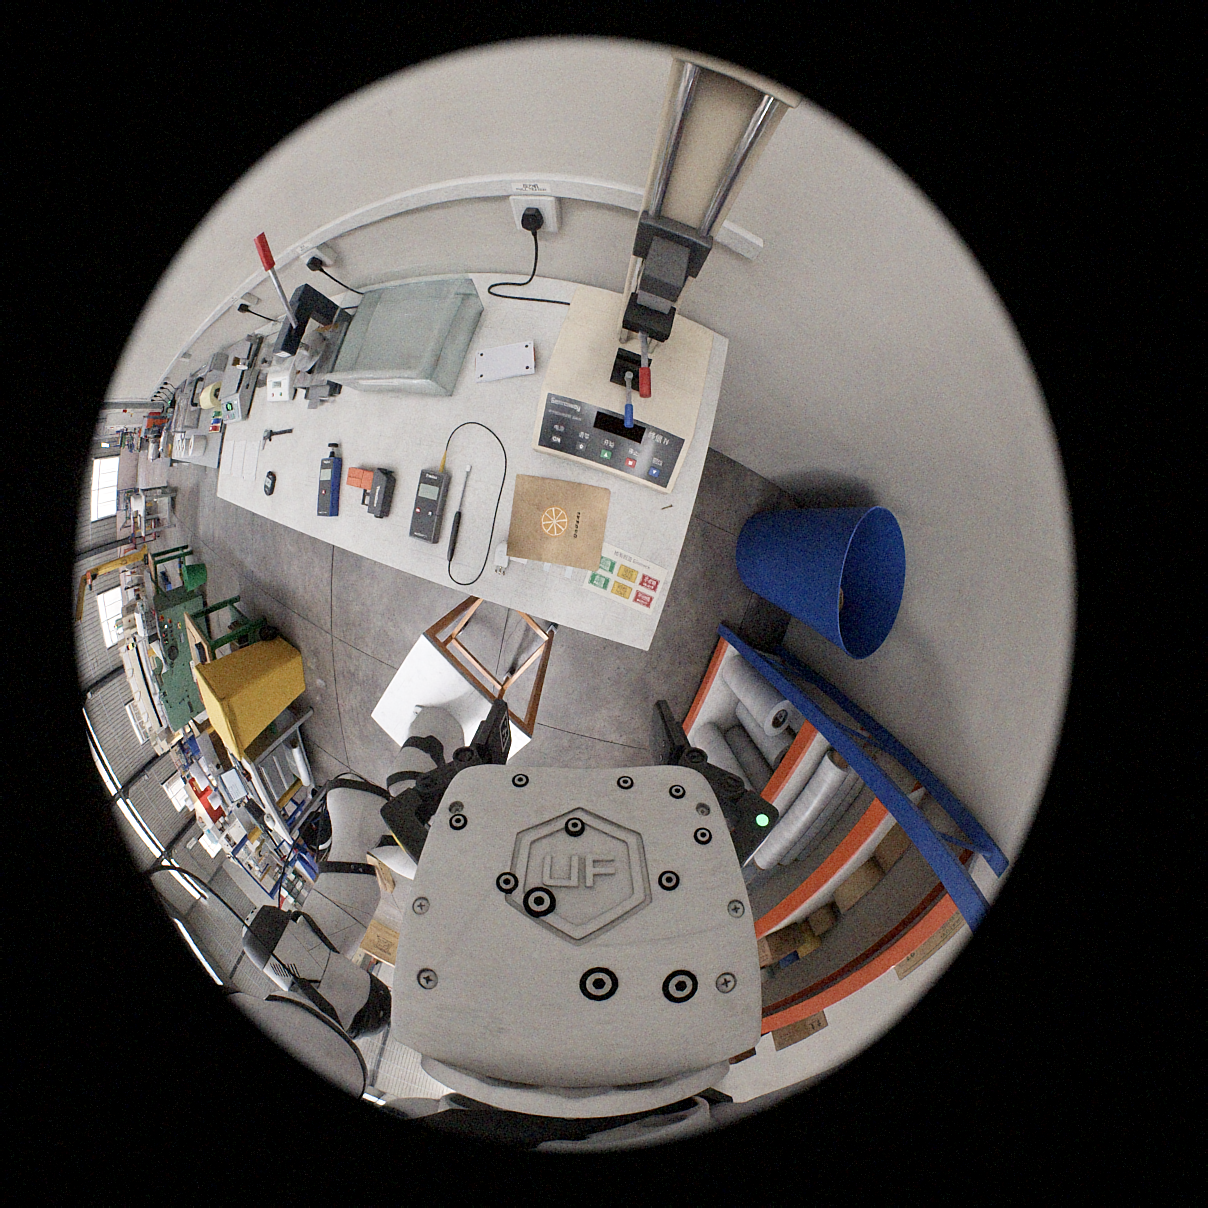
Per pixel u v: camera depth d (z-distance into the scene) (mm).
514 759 1715
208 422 477
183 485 1224
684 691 1580
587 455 529
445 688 673
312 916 137
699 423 553
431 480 561
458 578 641
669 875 54
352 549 629
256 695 1097
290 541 1425
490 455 580
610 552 620
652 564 624
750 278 294
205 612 1088
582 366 447
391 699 691
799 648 1336
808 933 405
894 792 299
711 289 374
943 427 205
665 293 205
